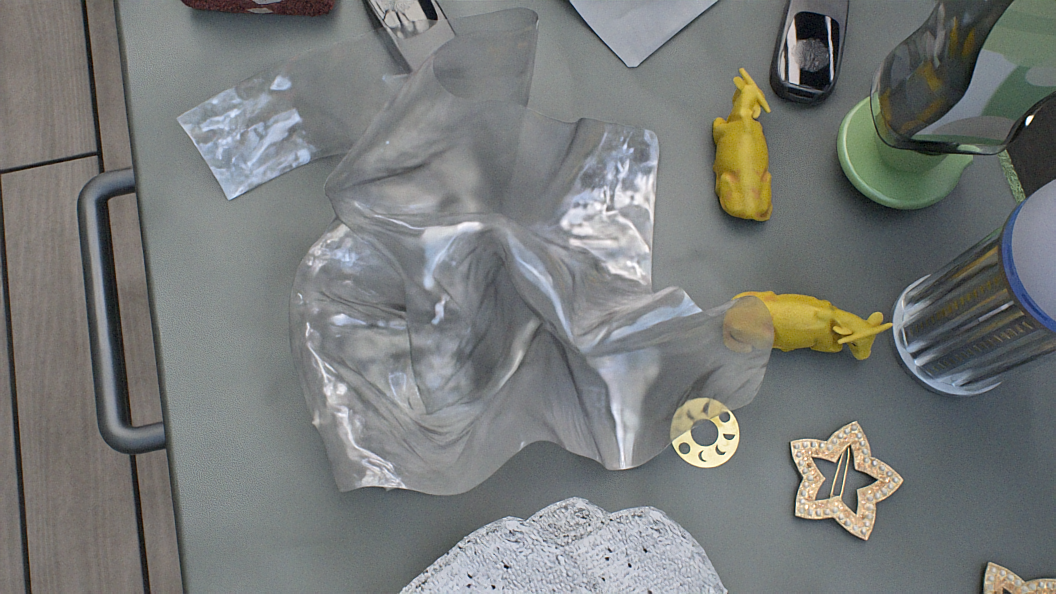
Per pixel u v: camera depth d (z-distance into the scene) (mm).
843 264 506
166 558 990
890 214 514
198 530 461
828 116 531
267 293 497
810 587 457
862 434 474
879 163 497
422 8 531
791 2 536
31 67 1156
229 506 465
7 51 1162
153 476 1015
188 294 496
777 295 480
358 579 456
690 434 477
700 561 342
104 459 1019
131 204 1106
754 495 469
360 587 454
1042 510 469
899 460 475
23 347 1054
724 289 501
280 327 492
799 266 505
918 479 473
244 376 484
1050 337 391
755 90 498
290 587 454
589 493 469
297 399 481
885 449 477
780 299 472
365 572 457
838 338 480
